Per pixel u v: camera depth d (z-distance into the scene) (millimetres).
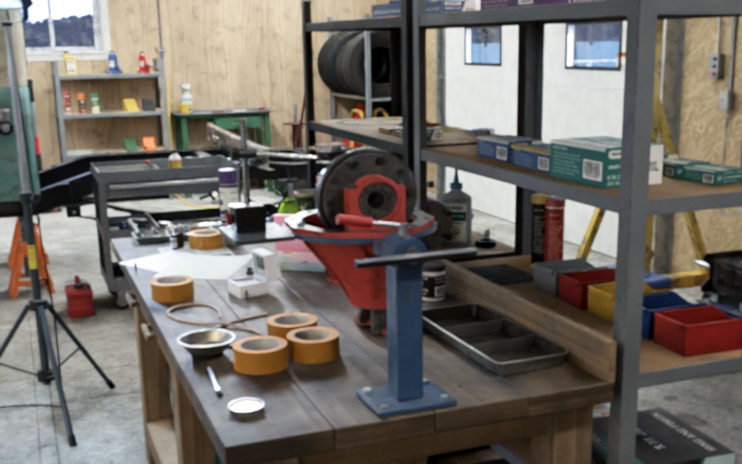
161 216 3771
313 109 3583
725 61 5122
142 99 8743
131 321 4981
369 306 1840
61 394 3459
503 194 7538
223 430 1585
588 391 1759
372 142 2944
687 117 5459
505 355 1933
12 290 5482
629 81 1685
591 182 1901
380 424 1614
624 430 1831
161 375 3185
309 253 2659
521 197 2843
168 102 8880
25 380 4128
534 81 2718
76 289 5058
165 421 3193
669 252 5735
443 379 1805
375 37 8614
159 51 8937
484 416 1687
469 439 1778
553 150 2019
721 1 1698
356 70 8616
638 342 1796
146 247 3023
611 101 6049
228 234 1760
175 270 2702
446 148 2598
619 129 6001
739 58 5022
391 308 1656
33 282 3555
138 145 9096
